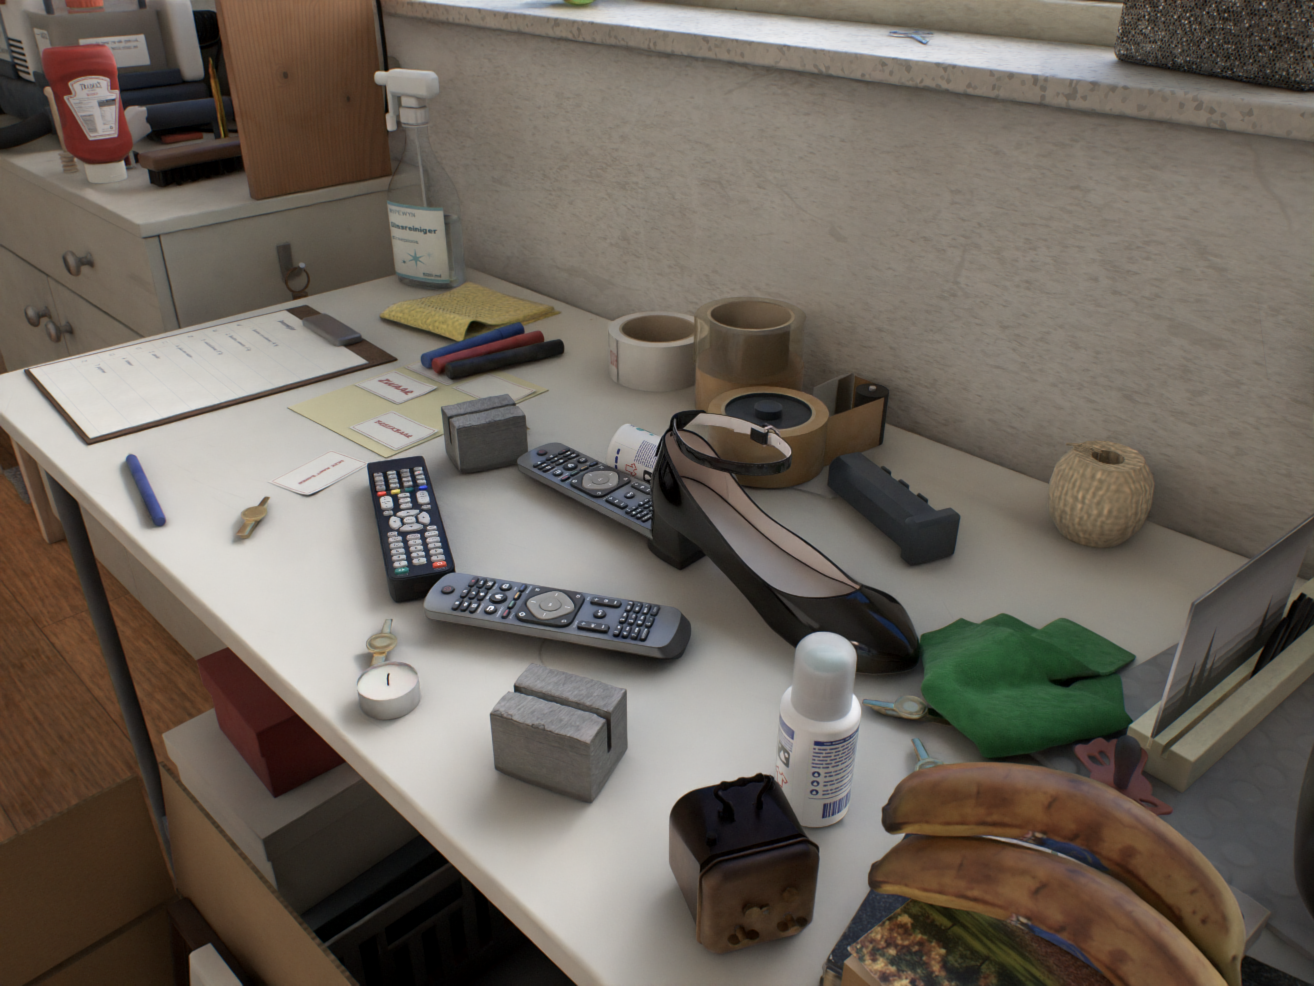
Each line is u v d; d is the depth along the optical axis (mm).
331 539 835
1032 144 867
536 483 915
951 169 926
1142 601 766
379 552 819
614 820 584
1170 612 755
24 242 1640
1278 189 752
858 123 977
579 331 1229
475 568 800
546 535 841
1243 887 541
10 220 1653
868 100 961
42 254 1593
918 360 1020
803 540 768
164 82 1655
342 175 1412
